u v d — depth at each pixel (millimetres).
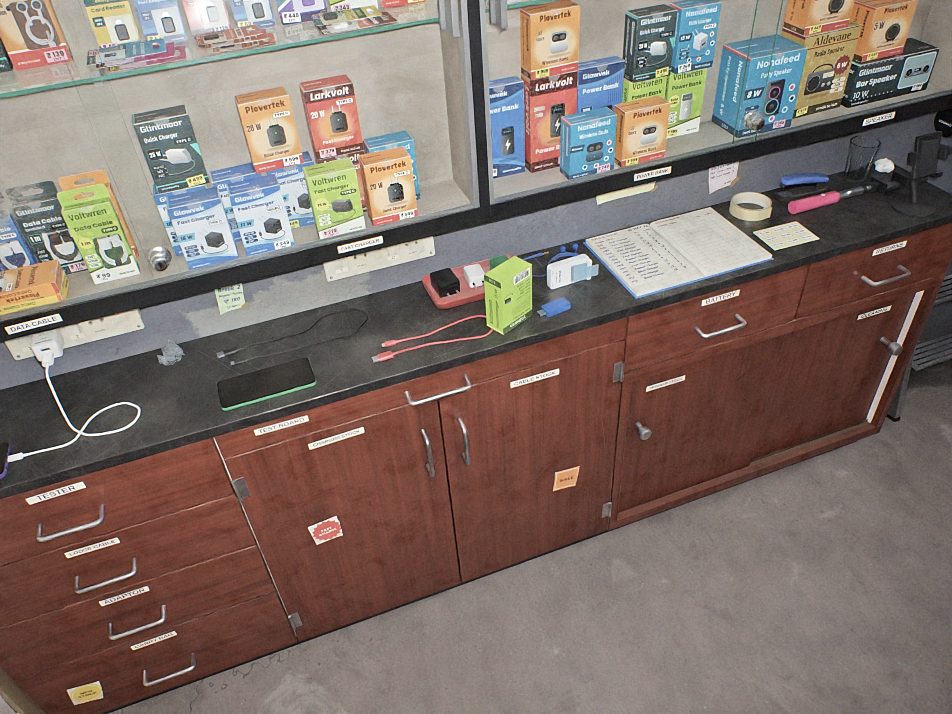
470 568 1724
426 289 1446
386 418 1343
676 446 1770
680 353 1527
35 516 1197
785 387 1807
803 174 1636
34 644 1369
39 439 1212
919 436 2111
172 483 1257
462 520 1604
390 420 1349
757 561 1837
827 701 1573
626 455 1719
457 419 1410
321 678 1675
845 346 1793
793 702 1575
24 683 1422
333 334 1376
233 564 1430
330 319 1412
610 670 1650
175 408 1249
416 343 1342
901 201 1599
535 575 1843
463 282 1474
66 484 1181
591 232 1578
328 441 1326
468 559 1699
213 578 1434
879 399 1975
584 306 1397
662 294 1411
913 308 1788
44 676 1430
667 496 1875
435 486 1504
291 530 1431
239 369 1316
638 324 1430
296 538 1450
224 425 1215
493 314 1332
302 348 1351
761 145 1402
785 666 1634
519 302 1333
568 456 1601
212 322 1385
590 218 1555
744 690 1600
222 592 1468
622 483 1782
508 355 1357
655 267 1462
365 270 1381
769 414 1854
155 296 1151
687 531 1915
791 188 1684
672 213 1627
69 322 1127
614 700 1600
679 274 1439
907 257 1605
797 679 1611
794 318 1598
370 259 1370
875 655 1641
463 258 1501
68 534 1198
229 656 1599
